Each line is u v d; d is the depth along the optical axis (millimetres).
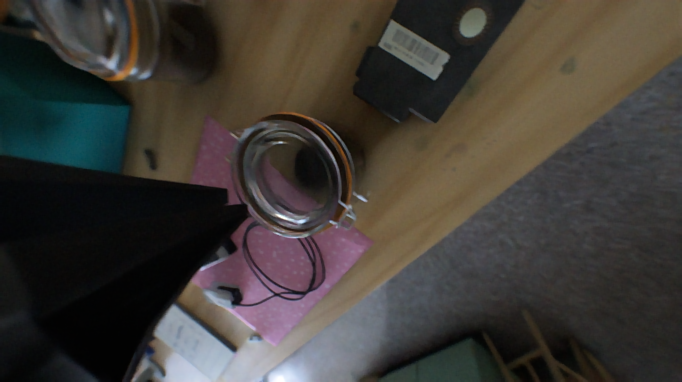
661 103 754
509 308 1211
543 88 158
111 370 74
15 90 203
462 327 1354
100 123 272
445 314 1357
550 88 157
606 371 1103
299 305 332
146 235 68
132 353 74
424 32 113
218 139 264
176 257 91
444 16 108
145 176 332
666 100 748
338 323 1694
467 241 1143
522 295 1160
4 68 213
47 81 233
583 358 1069
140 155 317
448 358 1285
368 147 212
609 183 877
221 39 217
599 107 153
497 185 190
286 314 351
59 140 252
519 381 1241
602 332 1105
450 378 1190
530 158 176
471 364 1148
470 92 172
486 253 1136
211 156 277
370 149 213
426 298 1356
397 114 131
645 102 765
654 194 848
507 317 1235
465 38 109
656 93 749
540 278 1099
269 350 410
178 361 570
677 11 128
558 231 996
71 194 75
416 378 1375
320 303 318
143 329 76
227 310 403
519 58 156
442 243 1189
